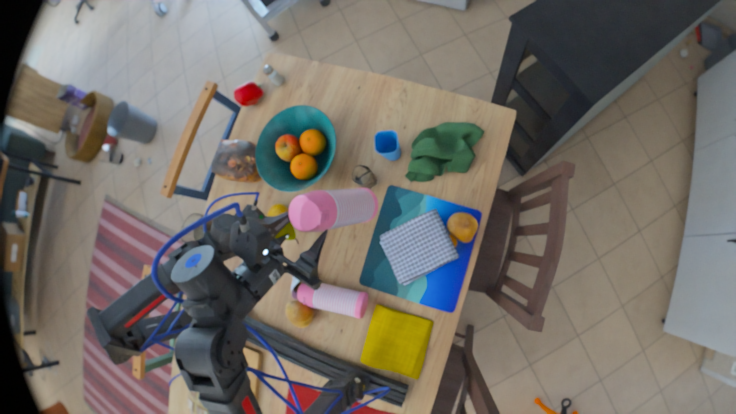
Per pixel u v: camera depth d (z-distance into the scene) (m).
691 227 1.448
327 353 0.809
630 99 1.700
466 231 0.787
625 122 1.681
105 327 0.370
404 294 0.827
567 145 1.661
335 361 0.778
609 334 1.534
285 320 0.819
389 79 0.909
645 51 0.788
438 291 0.828
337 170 0.873
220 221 0.561
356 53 1.730
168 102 1.704
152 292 0.449
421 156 0.837
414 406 0.792
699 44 1.761
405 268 0.769
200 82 1.718
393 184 0.868
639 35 0.795
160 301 0.472
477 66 1.718
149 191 1.626
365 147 0.882
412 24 1.755
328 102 0.900
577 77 0.773
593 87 0.770
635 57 0.784
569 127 0.952
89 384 1.430
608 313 1.548
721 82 1.381
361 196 0.568
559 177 0.719
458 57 1.725
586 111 0.822
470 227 0.788
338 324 0.820
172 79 1.727
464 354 1.071
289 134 0.841
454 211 0.855
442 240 0.778
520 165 1.563
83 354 1.460
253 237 0.331
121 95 1.723
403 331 0.807
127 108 1.496
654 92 1.709
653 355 1.516
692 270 1.355
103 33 1.821
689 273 1.371
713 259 1.228
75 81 1.762
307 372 0.801
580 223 1.608
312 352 0.778
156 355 1.488
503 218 1.153
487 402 0.728
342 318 0.822
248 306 0.361
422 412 0.790
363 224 0.854
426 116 0.893
